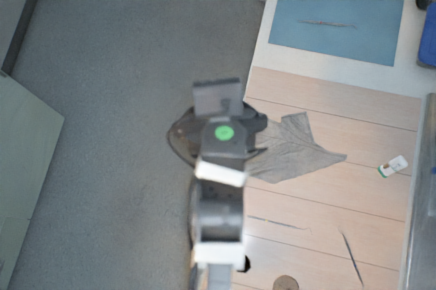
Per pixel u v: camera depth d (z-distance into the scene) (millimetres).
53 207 1943
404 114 1071
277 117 1077
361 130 1064
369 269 986
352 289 977
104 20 2157
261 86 1098
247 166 1045
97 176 1971
